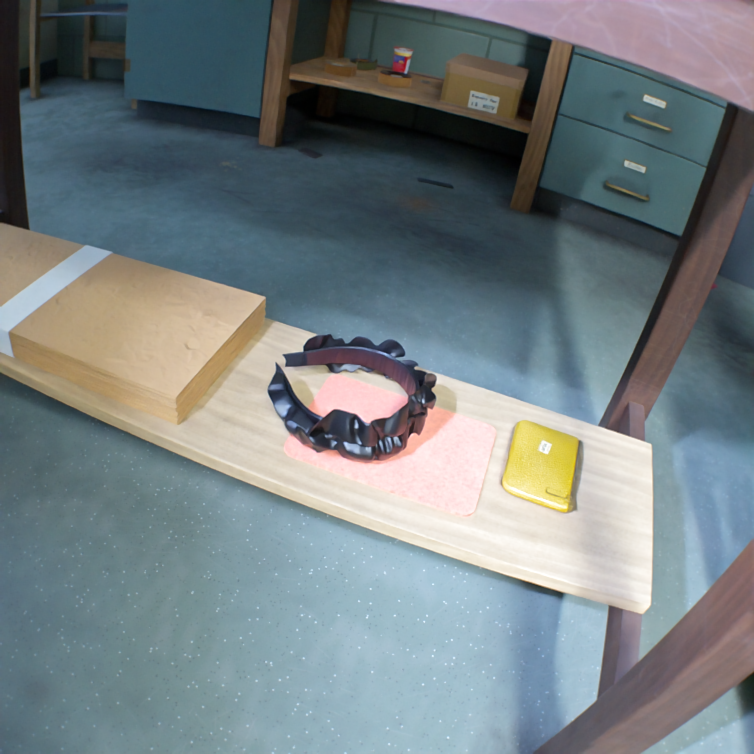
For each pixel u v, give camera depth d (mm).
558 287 1443
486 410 731
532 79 2057
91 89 2403
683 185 1563
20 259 773
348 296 1260
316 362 707
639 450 714
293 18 1681
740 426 1122
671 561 828
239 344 743
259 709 591
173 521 770
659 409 1123
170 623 654
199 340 688
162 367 642
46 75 2555
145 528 753
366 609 716
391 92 1764
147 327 693
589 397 1117
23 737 495
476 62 1791
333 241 1443
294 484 600
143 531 748
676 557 835
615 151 1584
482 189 1891
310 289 1260
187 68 1838
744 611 296
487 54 2057
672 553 841
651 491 660
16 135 945
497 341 1214
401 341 1164
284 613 694
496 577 778
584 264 1578
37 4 1999
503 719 616
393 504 599
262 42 1718
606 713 434
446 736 594
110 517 754
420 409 633
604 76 1473
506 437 699
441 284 1358
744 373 1291
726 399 1191
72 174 1599
